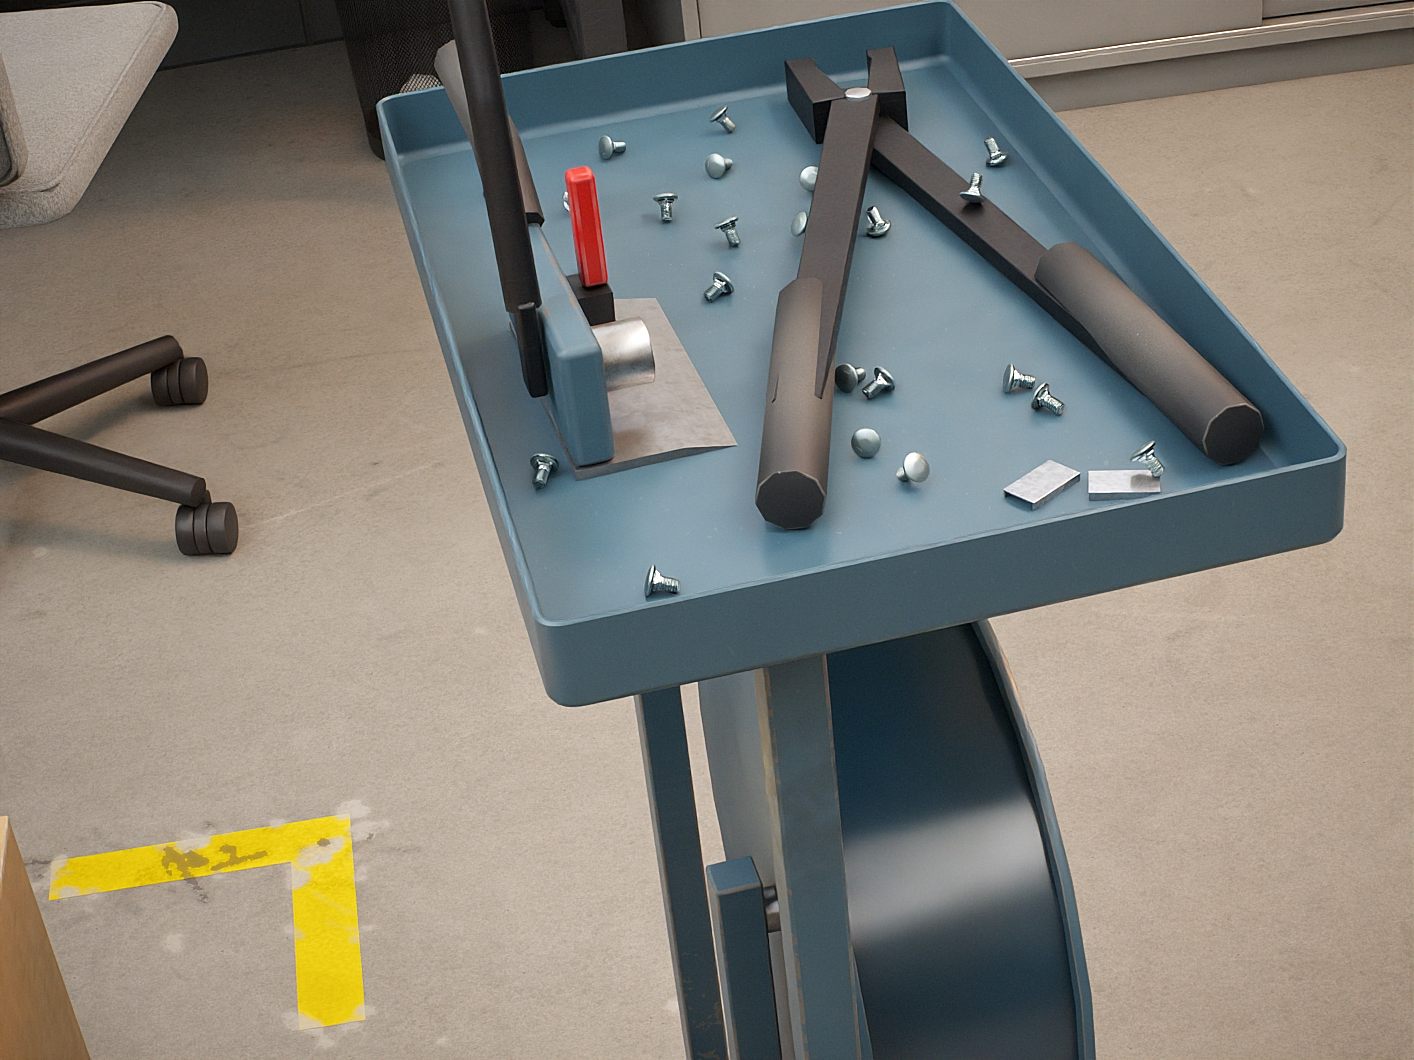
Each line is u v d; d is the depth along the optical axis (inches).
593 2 110.05
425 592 93.09
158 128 131.72
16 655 92.10
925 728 47.31
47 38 94.44
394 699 87.76
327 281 114.80
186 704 88.61
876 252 47.15
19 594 95.52
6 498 101.57
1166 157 117.53
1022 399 42.29
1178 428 40.50
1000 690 47.71
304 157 126.57
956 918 46.24
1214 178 115.30
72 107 88.35
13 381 109.87
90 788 85.03
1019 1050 46.92
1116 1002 72.14
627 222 49.16
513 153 40.31
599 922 77.22
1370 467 94.10
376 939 77.45
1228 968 72.80
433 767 84.38
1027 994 46.58
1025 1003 46.60
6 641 92.93
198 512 95.62
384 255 116.43
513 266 40.66
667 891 61.37
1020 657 86.41
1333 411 97.63
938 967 46.19
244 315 112.83
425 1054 73.05
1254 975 72.43
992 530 36.59
